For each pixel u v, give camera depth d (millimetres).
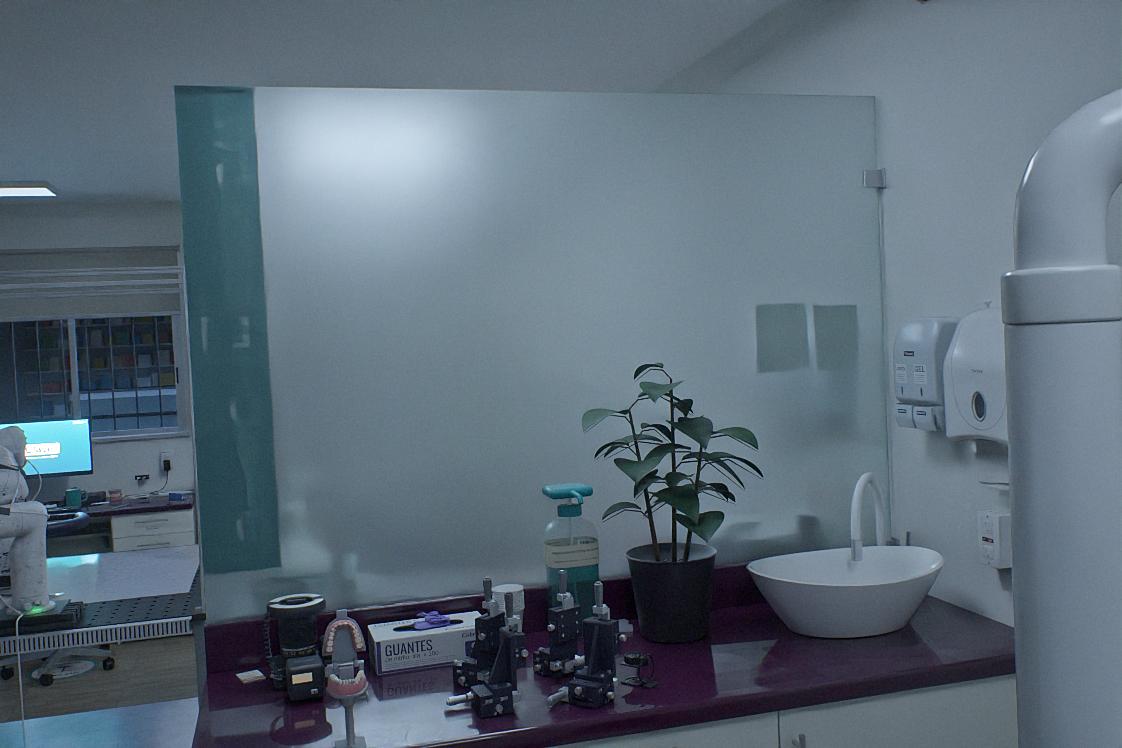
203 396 2179
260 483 2213
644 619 2247
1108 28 1882
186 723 3829
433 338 2306
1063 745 565
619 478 2429
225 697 2016
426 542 2311
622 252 2421
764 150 2513
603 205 2406
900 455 2590
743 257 2503
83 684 5065
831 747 1967
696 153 2465
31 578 2970
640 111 2426
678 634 2214
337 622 1760
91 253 6125
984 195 2233
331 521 2254
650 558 2348
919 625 2265
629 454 2435
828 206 2562
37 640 2911
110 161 4801
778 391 2535
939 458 2437
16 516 2938
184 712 3946
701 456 2265
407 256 2287
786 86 3047
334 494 2255
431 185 2298
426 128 2293
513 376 2357
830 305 2568
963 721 2044
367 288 2265
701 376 2480
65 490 5853
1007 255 2174
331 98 2237
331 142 2239
